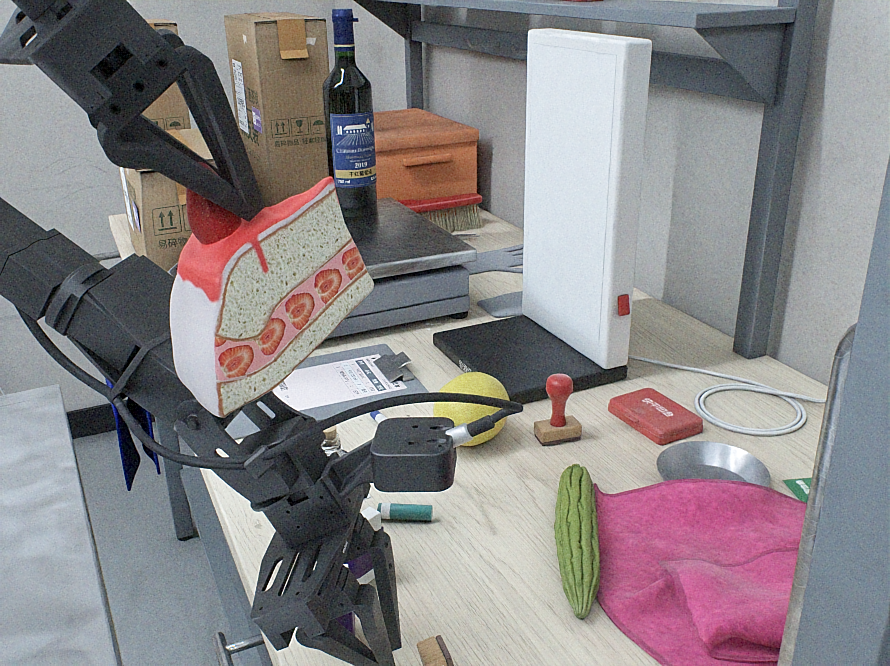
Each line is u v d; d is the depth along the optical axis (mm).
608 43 885
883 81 879
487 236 1566
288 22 1450
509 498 806
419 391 1003
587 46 919
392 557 575
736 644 623
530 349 1068
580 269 1014
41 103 2158
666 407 931
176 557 1989
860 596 323
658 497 777
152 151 328
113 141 319
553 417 889
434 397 441
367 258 1136
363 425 938
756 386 995
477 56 1669
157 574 1935
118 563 1973
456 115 1803
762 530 732
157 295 507
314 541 514
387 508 771
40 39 273
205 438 483
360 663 539
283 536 519
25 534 711
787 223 1031
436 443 490
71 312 482
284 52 1463
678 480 780
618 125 896
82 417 2482
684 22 870
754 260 1028
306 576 485
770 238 1009
